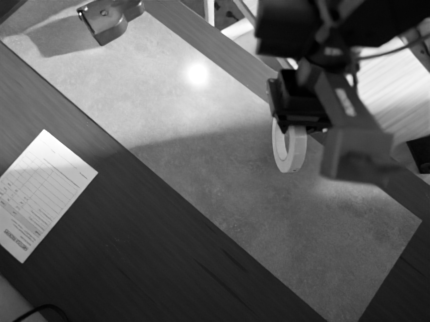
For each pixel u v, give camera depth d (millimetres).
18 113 434
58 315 373
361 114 173
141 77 445
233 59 454
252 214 400
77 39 460
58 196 405
